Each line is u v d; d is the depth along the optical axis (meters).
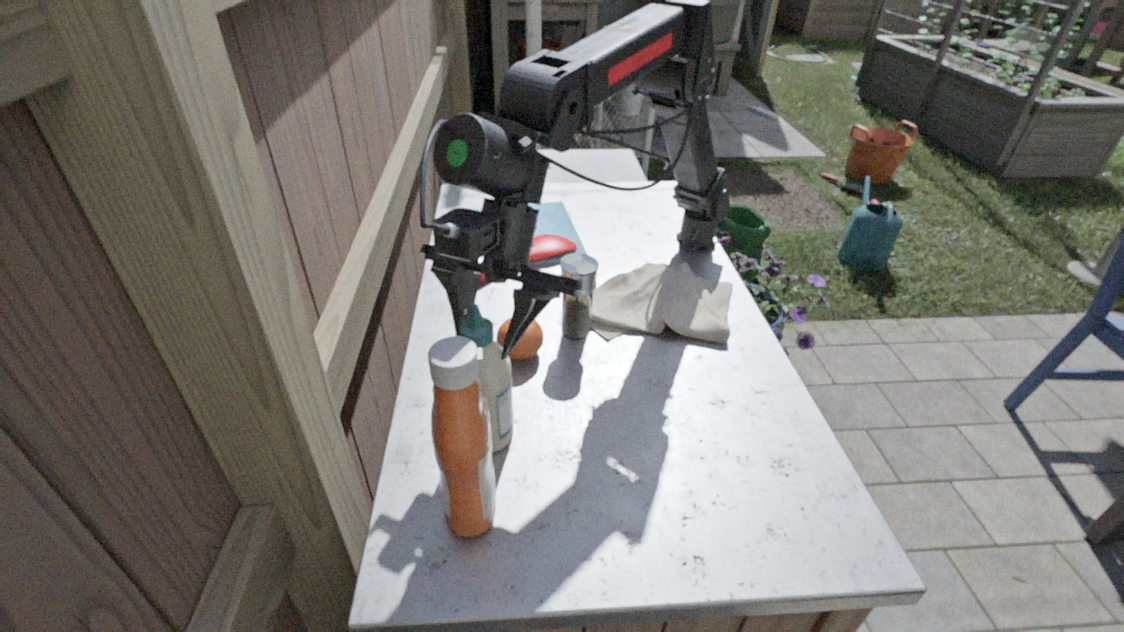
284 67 0.726
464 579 0.508
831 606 0.512
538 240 0.952
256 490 0.565
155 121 0.346
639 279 0.898
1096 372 1.728
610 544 0.537
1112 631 1.305
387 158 1.313
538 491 0.583
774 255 2.640
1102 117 3.228
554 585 0.505
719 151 3.684
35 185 0.345
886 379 1.974
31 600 0.333
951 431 1.787
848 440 1.750
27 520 0.331
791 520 0.561
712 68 0.691
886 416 1.834
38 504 0.339
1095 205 3.135
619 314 0.816
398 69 1.469
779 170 3.498
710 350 0.768
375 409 1.137
